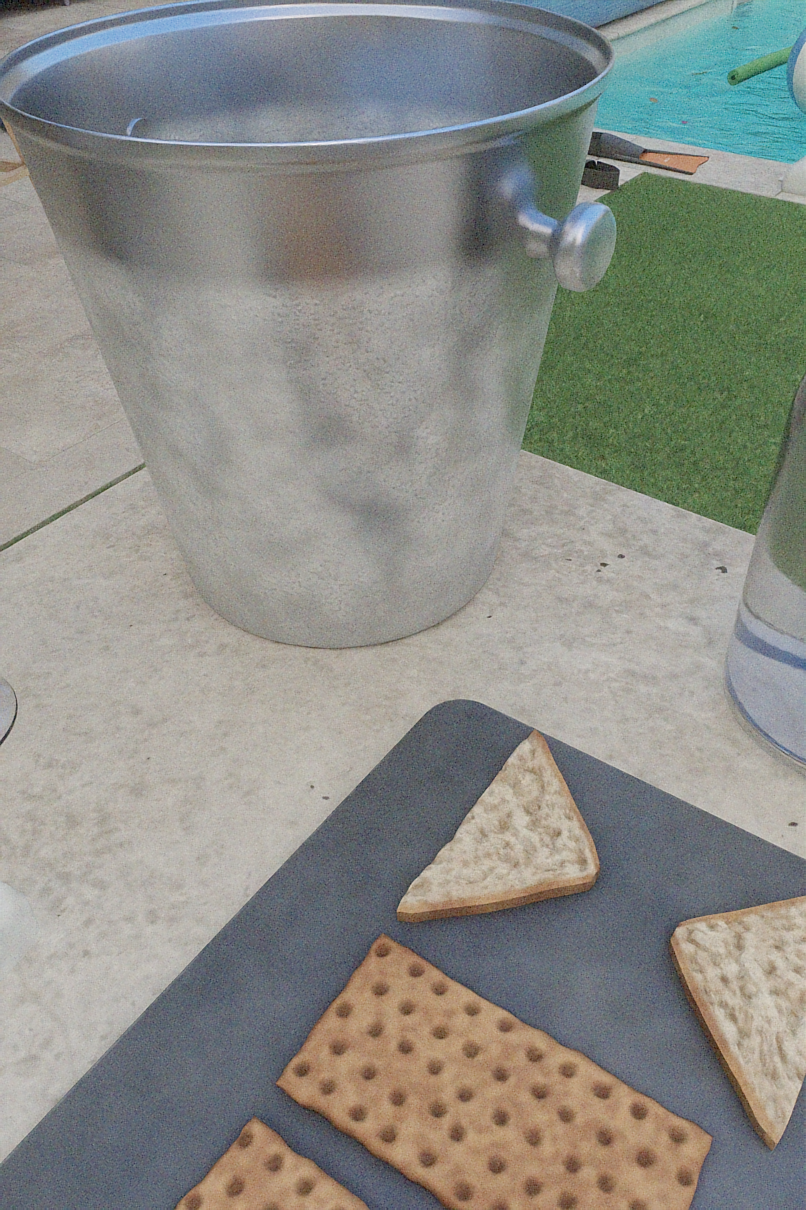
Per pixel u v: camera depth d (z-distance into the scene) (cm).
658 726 38.0
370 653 41.3
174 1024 28.9
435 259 29.2
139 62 39.1
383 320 30.1
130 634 42.5
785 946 29.6
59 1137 26.6
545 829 33.0
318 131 43.2
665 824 33.7
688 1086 27.3
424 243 28.7
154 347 32.0
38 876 33.6
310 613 39.6
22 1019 29.8
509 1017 28.3
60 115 36.3
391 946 29.8
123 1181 25.8
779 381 221.5
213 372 31.6
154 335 31.6
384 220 27.8
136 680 40.4
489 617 42.8
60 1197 25.5
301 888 32.2
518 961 30.1
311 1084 26.7
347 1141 26.4
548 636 41.9
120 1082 27.7
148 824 35.1
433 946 30.6
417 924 31.1
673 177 320.3
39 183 30.9
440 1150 25.6
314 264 28.4
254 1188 25.1
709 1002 28.5
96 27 37.6
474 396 34.1
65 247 32.3
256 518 36.2
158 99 40.1
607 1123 26.2
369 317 29.9
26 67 34.6
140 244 29.0
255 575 38.7
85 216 29.6
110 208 28.6
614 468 196.5
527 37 37.8
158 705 39.4
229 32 40.5
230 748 37.6
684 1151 25.6
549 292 34.8
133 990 30.4
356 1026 28.0
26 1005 30.2
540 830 32.9
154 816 35.3
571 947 30.4
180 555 46.5
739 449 200.7
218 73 41.1
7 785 36.5
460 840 32.8
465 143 26.8
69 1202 25.4
